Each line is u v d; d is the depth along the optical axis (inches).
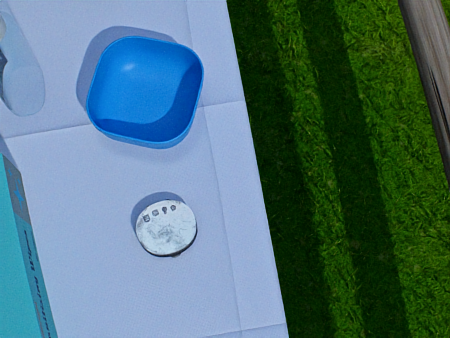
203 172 24.98
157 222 23.81
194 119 25.60
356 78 58.07
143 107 25.52
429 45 44.14
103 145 25.27
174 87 25.75
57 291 23.60
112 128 25.10
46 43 26.56
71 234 24.23
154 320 23.34
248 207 24.59
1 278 21.36
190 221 23.83
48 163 25.04
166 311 23.44
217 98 25.86
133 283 23.73
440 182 54.87
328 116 56.10
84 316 23.34
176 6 27.07
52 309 23.40
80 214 24.46
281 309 23.56
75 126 25.49
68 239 24.18
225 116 25.64
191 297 23.60
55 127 25.47
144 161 25.09
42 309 22.12
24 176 24.88
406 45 59.12
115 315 23.37
